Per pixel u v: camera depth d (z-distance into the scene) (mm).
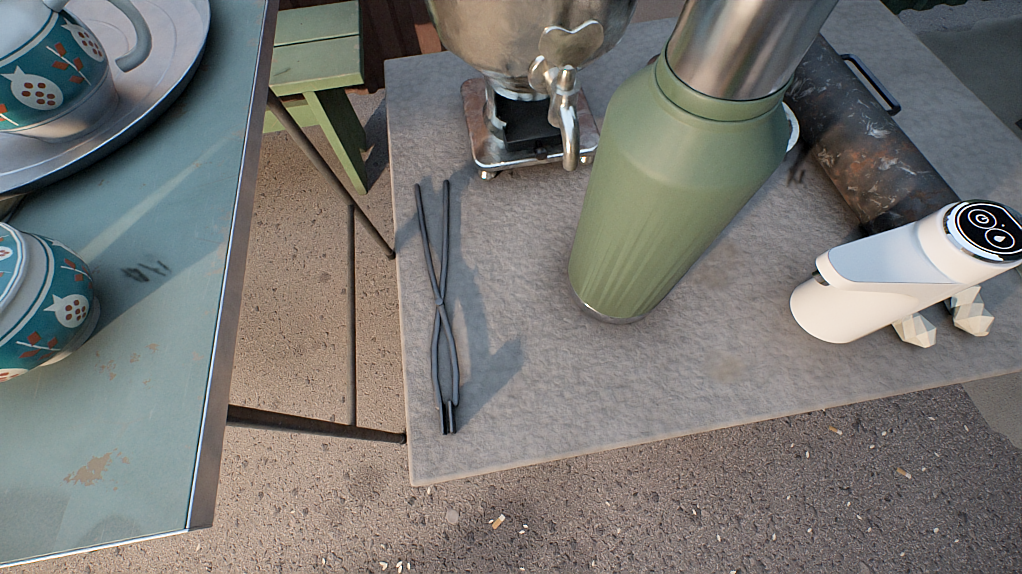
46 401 269
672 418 396
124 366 277
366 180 1273
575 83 335
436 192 530
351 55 910
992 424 902
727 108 198
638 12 889
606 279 354
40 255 251
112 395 269
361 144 1288
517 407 406
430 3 362
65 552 231
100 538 232
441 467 385
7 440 259
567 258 479
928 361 410
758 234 483
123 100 394
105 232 328
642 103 228
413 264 484
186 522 235
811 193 506
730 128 207
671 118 216
